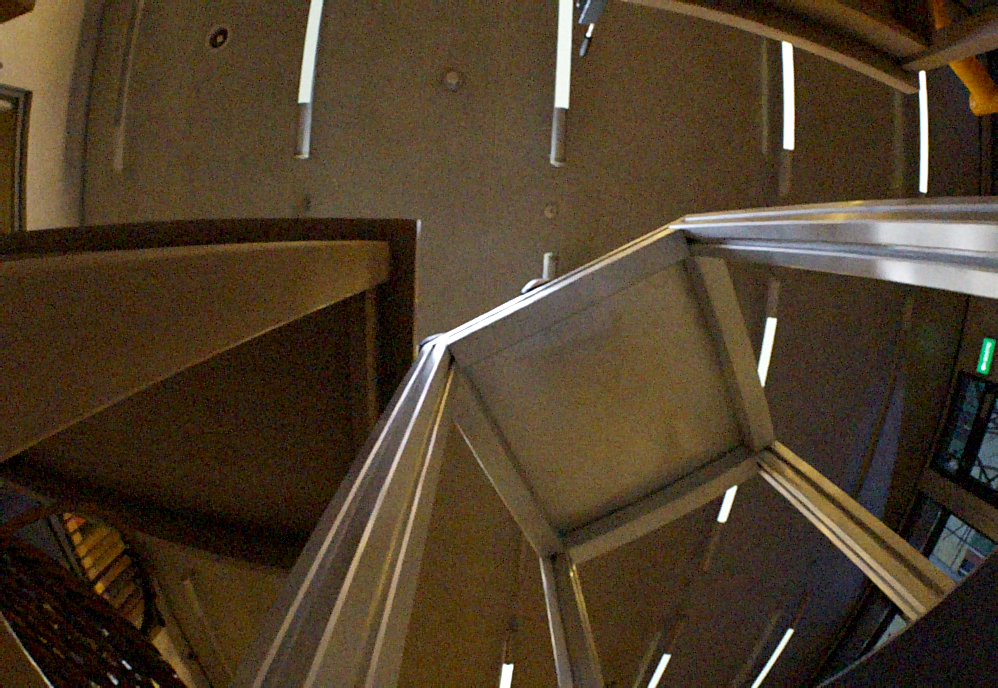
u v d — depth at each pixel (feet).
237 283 0.597
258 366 1.800
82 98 6.363
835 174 7.290
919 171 6.778
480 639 9.669
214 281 0.534
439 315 7.814
